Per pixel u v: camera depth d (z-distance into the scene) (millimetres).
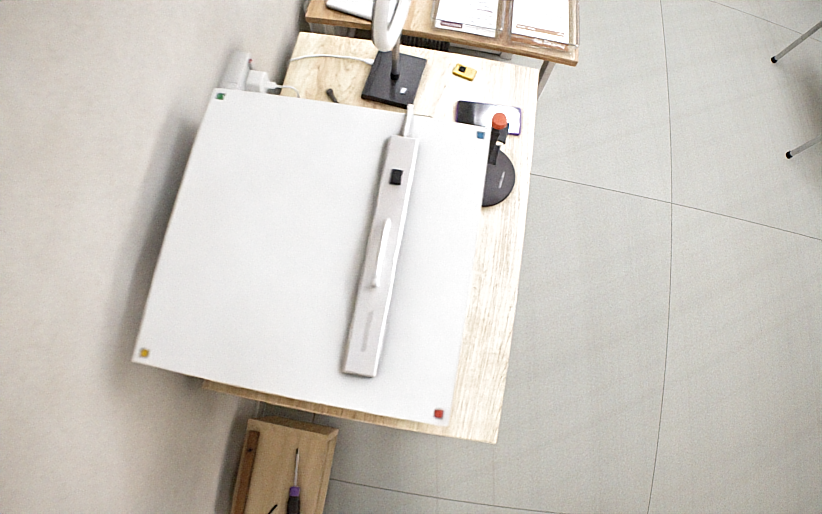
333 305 686
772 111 2097
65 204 553
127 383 774
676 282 1872
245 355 666
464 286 695
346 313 683
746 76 2144
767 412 1739
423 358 669
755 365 1788
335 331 677
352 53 1250
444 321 682
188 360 663
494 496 1668
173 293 686
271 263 699
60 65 488
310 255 703
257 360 665
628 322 1830
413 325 680
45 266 534
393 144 732
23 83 438
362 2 1273
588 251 1899
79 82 530
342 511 1650
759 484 1666
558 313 1837
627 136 2032
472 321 1081
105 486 724
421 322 682
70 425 618
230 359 665
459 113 1198
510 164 1159
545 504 1661
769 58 2183
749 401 1752
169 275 693
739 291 1866
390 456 1701
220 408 1283
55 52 474
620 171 1989
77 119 543
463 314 685
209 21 827
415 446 1711
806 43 2229
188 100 822
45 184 509
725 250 1910
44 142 493
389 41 956
